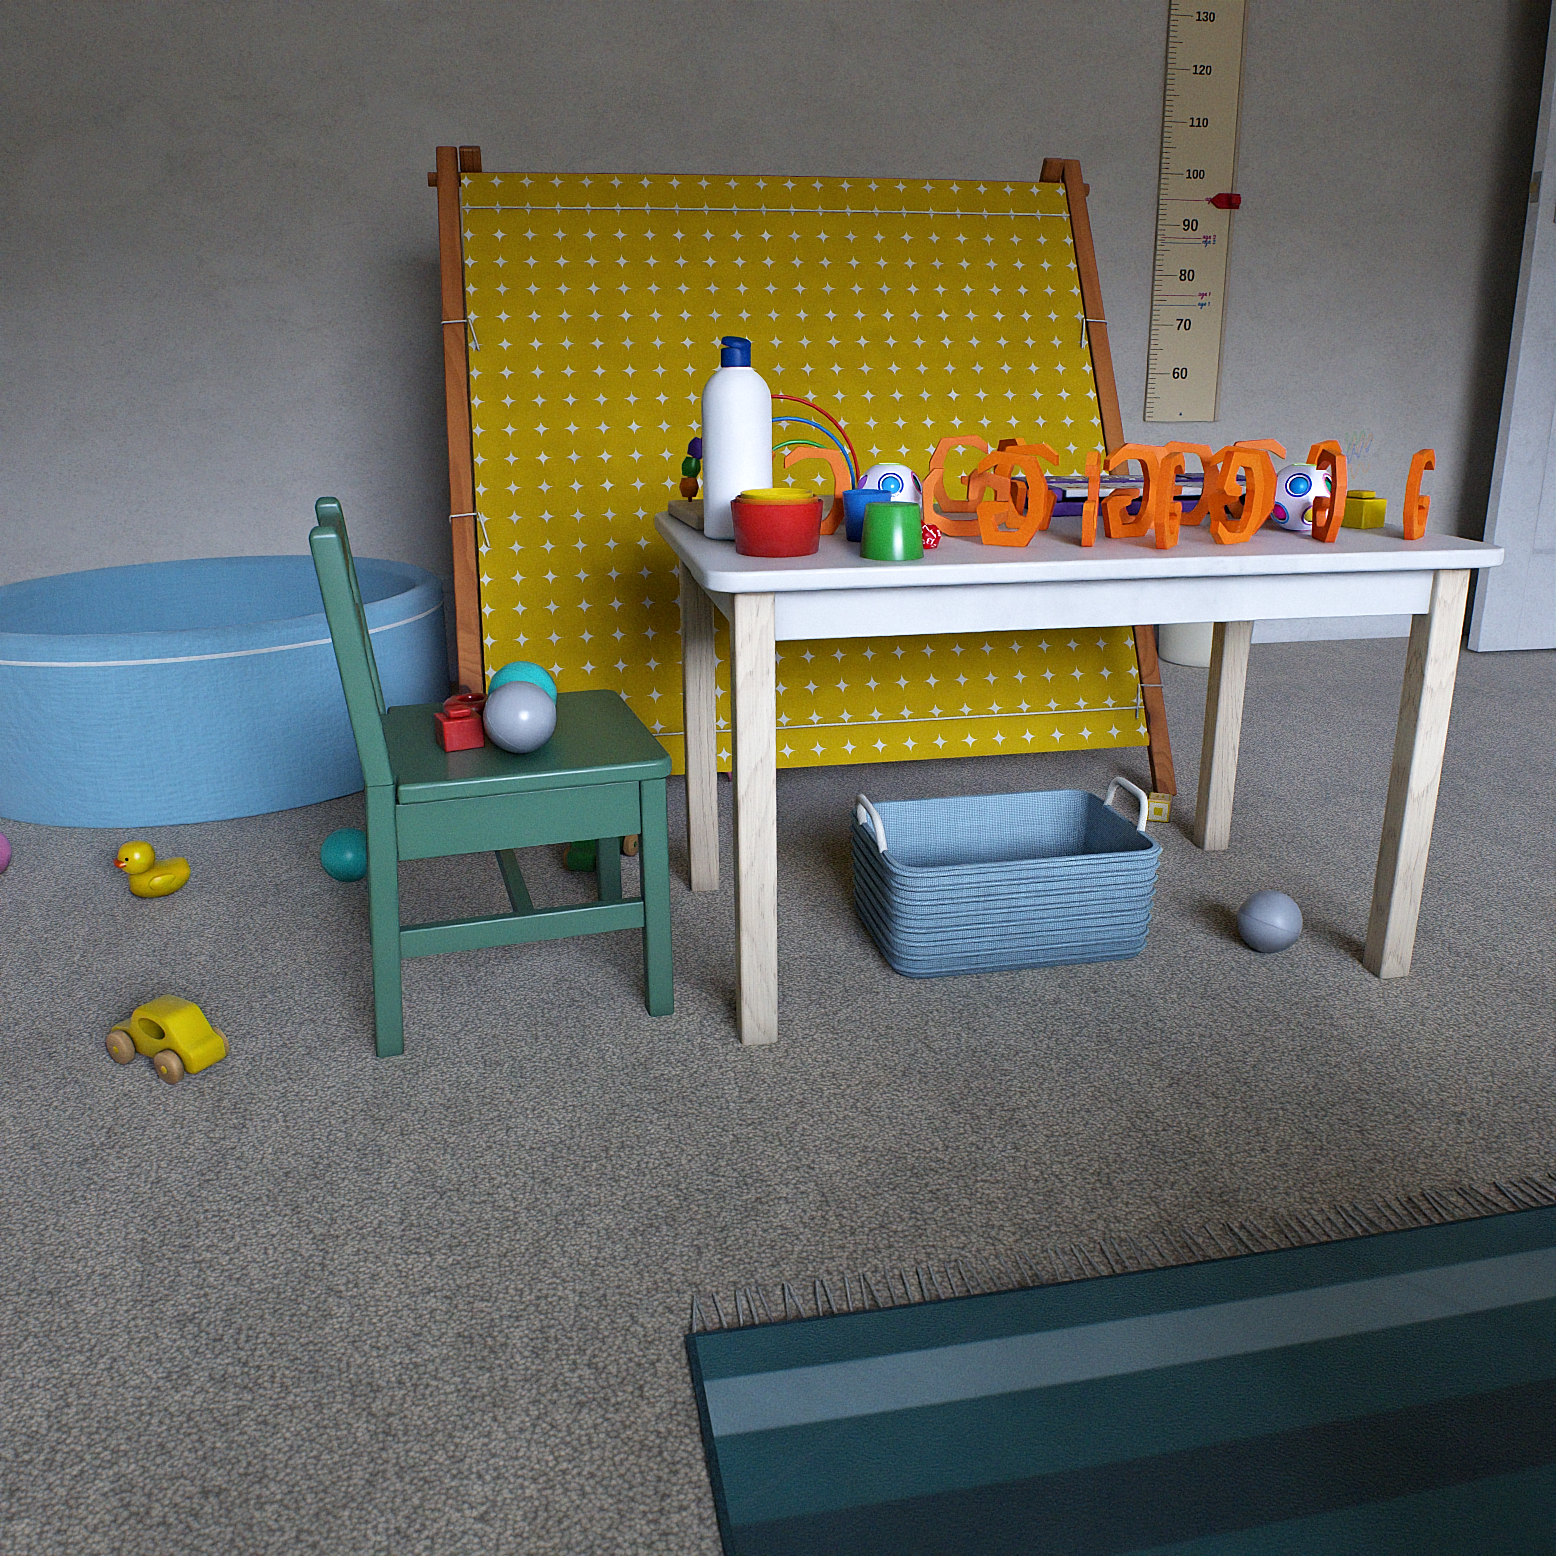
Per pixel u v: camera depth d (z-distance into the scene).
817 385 1.978
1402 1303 0.892
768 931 1.227
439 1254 0.964
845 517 1.265
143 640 1.782
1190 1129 1.115
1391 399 2.904
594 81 2.416
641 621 1.862
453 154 1.941
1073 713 1.937
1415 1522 0.718
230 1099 1.168
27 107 2.254
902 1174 1.058
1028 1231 0.986
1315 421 2.886
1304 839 1.783
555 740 1.299
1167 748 1.951
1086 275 2.079
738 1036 1.278
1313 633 3.025
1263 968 1.408
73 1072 1.211
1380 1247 0.950
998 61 2.535
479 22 2.350
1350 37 2.643
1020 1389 0.824
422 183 2.415
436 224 2.441
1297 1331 0.869
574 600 1.849
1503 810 1.890
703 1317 0.894
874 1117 1.139
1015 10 2.512
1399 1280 0.915
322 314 2.451
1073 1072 1.207
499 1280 0.936
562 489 1.879
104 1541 0.717
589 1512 0.742
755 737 1.167
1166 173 2.647
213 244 2.379
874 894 1.451
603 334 1.932
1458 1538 0.706
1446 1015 1.300
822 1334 0.874
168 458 2.477
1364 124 2.704
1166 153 2.635
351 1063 1.230
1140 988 1.367
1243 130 2.663
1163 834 1.807
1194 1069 1.209
